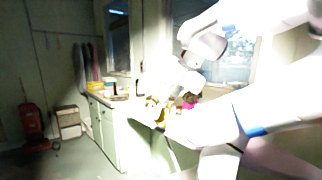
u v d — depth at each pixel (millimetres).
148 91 1707
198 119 367
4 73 2119
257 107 288
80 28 2532
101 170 1858
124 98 1640
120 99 1598
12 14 2045
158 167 1801
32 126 2238
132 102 1550
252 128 304
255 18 338
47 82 2425
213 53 538
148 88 1697
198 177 497
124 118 1546
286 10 292
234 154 428
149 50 1563
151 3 1414
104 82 2161
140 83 1651
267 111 275
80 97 2770
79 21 2502
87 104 2872
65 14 2373
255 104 291
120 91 1967
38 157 2124
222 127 345
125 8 3318
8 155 2184
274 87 263
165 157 1667
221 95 1023
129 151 1676
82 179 1718
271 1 304
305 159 740
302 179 533
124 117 1544
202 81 655
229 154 434
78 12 2468
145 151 1819
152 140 1819
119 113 1500
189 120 383
